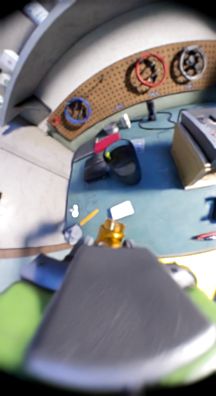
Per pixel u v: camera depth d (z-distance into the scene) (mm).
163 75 123
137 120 376
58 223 458
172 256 170
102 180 374
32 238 293
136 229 249
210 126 95
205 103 161
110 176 357
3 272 113
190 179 157
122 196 305
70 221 415
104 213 324
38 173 389
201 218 155
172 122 263
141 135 334
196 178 137
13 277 137
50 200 442
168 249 182
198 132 88
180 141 152
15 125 229
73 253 52
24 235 263
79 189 441
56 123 356
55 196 479
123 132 400
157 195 244
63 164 571
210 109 64
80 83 196
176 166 226
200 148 101
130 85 209
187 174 168
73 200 444
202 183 165
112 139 387
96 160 370
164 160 256
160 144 276
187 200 191
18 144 269
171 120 267
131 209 276
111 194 331
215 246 108
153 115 288
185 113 98
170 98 236
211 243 118
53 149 493
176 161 222
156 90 210
